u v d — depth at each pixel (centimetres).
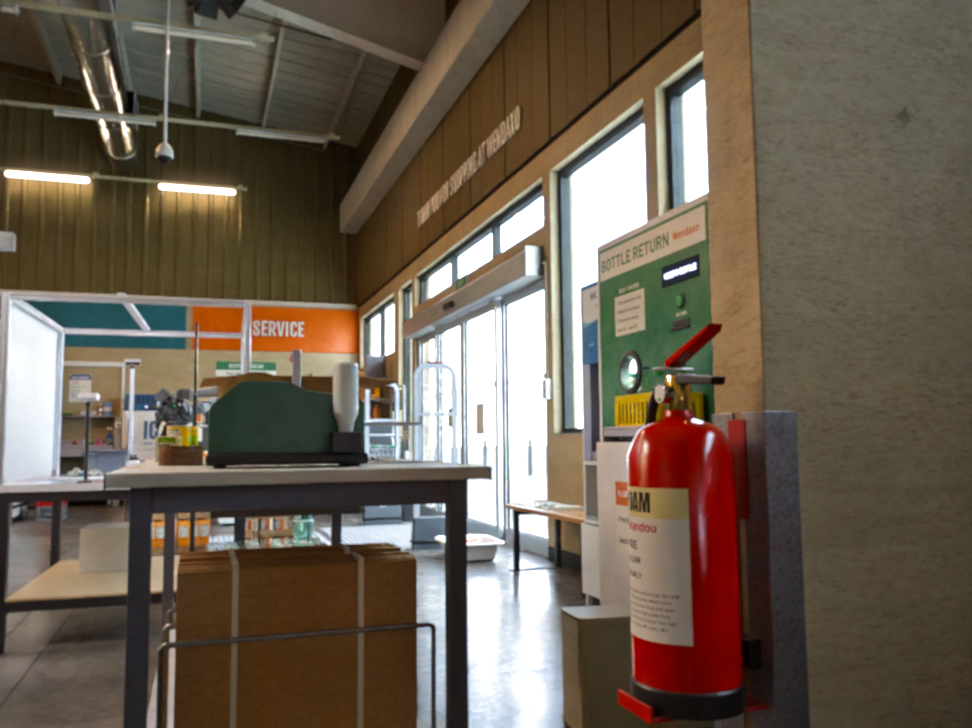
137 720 155.2
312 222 1434.8
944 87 130.5
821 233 120.4
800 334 117.7
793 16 122.3
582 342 471.3
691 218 317.3
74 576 431.3
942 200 128.3
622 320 367.9
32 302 1278.6
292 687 173.5
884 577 118.5
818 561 115.2
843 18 125.3
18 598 371.2
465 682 175.3
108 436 1281.4
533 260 655.3
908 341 123.7
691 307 316.1
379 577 181.2
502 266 704.5
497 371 748.3
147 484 155.6
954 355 126.3
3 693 309.1
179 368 1339.9
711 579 108.3
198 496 162.5
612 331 376.8
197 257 1369.7
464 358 844.5
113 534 448.6
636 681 112.5
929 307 125.6
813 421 117.1
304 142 1440.0
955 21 132.5
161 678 162.1
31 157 1304.6
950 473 124.0
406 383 1132.4
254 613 172.4
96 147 1333.2
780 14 121.6
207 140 1391.5
